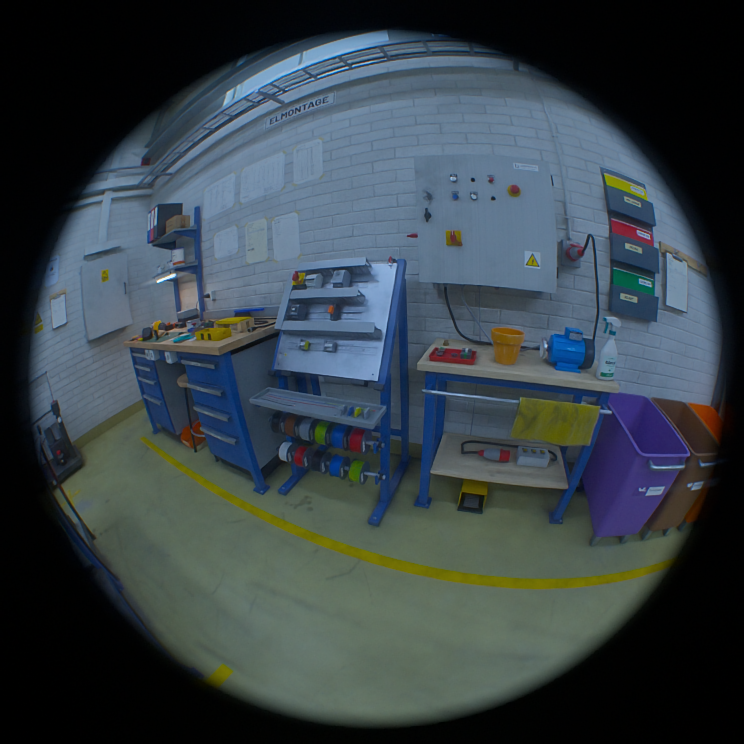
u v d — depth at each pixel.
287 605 0.850
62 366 1.375
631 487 0.728
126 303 2.003
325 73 0.910
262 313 1.808
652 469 0.618
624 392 1.154
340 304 1.303
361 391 1.798
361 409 1.194
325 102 1.120
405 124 1.076
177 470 1.614
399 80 0.927
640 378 1.081
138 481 1.420
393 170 1.223
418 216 1.075
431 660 0.607
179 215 1.586
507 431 1.527
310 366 1.293
